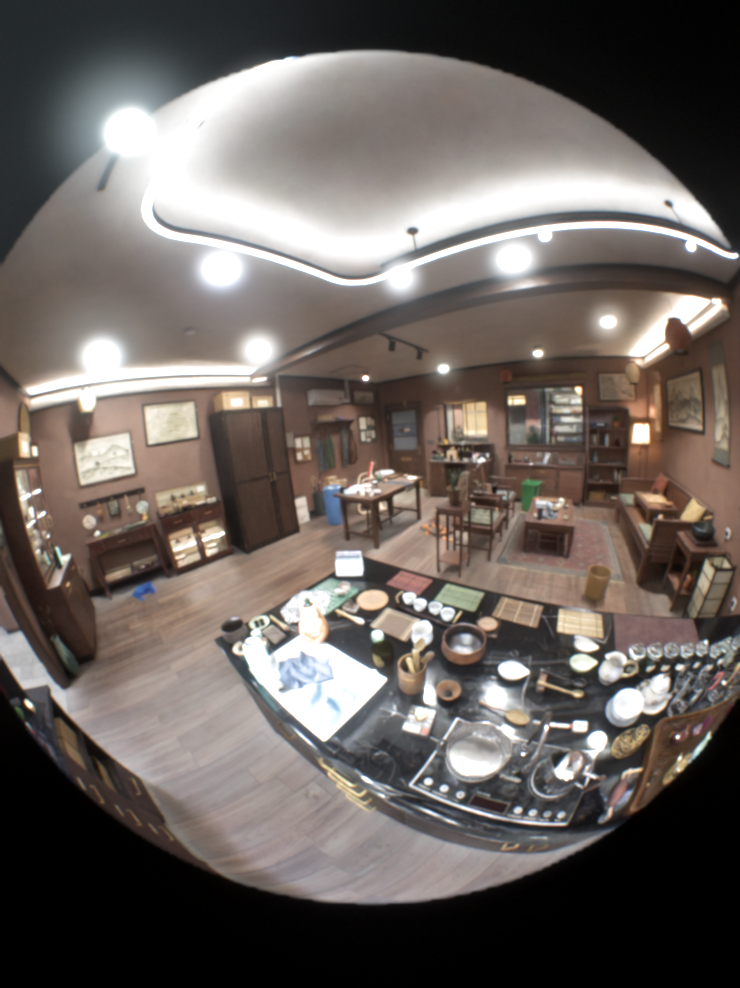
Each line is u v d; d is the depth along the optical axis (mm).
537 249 1101
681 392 1756
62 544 1872
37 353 880
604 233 718
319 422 5225
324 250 1216
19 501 847
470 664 753
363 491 3469
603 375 3478
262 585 2776
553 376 4027
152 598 2365
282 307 1897
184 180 426
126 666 1312
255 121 257
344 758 463
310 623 890
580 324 2233
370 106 270
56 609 1022
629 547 2390
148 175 289
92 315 991
